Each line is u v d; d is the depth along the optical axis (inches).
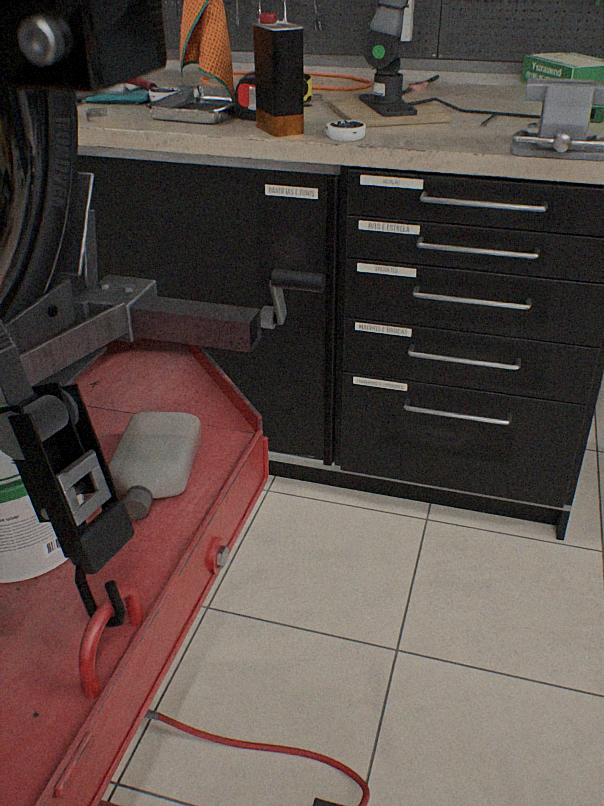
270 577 67.34
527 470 67.25
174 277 68.23
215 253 65.81
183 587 26.21
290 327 67.56
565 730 54.61
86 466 20.74
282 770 52.18
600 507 75.12
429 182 56.60
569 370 61.25
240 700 56.83
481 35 81.04
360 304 63.38
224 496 29.10
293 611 64.05
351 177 58.04
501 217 56.46
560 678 58.32
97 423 33.75
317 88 74.79
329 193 59.06
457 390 65.04
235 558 69.34
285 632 62.18
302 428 73.01
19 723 21.25
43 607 24.80
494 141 57.68
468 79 79.06
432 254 59.42
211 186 62.69
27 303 34.58
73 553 20.24
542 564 68.51
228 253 65.46
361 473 72.59
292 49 56.03
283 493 77.15
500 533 72.05
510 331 60.92
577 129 50.42
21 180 10.67
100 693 22.06
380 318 63.54
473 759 52.78
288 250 63.75
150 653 24.22
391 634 61.95
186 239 65.89
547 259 57.13
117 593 21.71
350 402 68.73
